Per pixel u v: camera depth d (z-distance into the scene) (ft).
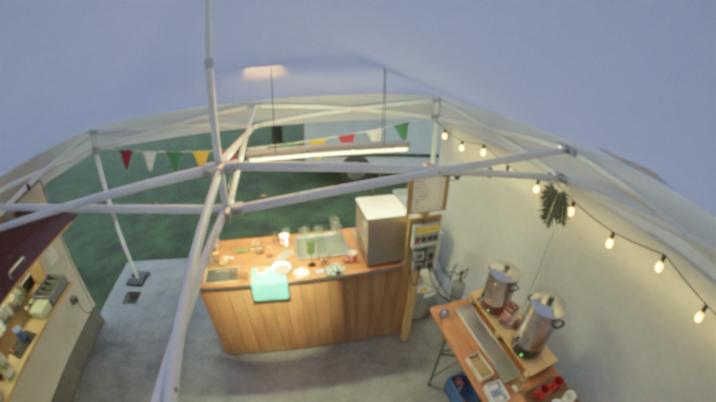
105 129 8.208
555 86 1.824
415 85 8.497
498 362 5.436
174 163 9.639
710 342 1.961
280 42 5.202
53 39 1.563
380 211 7.468
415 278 7.902
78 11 1.563
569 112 2.277
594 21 0.730
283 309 7.831
